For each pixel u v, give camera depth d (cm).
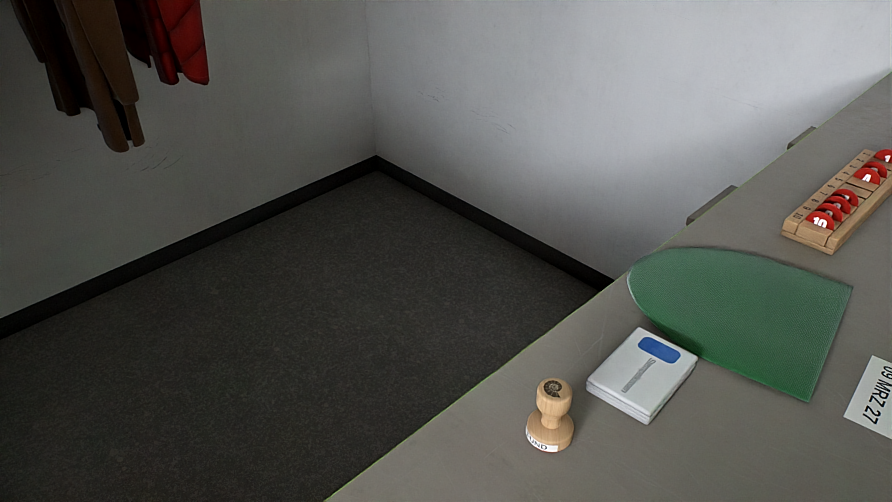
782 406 65.1
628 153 192.7
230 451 173.7
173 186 227.0
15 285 204.4
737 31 156.4
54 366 198.5
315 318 214.2
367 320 213.2
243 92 230.3
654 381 65.5
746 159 167.9
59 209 203.9
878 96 122.6
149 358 200.8
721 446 61.5
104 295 224.4
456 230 252.8
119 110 158.4
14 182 192.0
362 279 229.9
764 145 163.1
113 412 184.4
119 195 215.2
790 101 154.4
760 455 60.7
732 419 63.9
